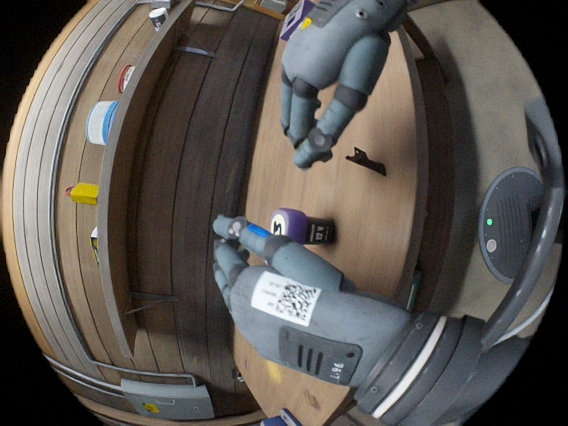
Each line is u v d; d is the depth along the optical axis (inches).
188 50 20.70
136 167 20.30
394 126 7.96
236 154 27.37
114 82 15.80
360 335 2.39
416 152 6.97
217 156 26.01
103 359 14.83
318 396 8.87
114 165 13.52
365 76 3.23
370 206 9.07
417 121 6.99
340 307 2.80
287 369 12.65
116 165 14.07
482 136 20.69
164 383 21.53
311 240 10.02
